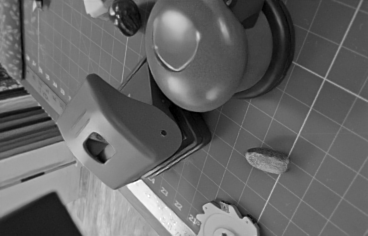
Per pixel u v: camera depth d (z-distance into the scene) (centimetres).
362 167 25.6
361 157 25.5
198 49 22.9
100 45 46.5
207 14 22.3
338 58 25.0
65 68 55.2
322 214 28.9
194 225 41.4
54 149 252.3
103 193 264.5
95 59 48.2
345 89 25.1
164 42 24.9
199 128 35.0
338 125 26.1
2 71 321.0
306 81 27.1
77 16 48.8
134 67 42.3
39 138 257.0
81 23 48.5
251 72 25.6
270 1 25.8
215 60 22.6
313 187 28.9
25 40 63.7
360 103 24.6
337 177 27.2
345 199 27.1
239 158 33.9
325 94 26.3
